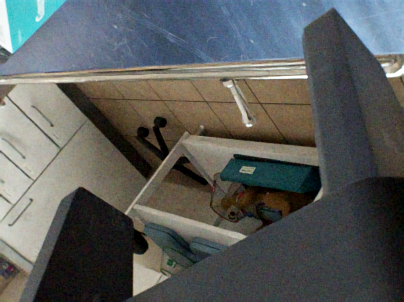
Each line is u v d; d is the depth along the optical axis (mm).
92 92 2823
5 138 2539
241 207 2023
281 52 386
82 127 2837
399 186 51
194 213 2730
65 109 2765
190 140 2325
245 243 58
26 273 3027
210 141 2264
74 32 552
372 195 51
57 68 658
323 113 84
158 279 1819
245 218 2476
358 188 52
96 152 2903
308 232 53
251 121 566
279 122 1999
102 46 541
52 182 2748
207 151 2272
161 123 2539
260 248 56
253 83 1890
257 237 58
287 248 54
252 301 53
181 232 2093
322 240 51
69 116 2783
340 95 83
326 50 96
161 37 463
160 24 448
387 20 308
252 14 371
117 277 137
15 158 2610
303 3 335
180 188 2946
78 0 494
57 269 123
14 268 3131
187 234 2066
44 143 2703
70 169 2809
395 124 93
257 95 1938
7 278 3111
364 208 50
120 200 3026
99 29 516
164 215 2057
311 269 50
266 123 2059
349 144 74
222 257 60
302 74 465
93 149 2890
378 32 319
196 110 2307
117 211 150
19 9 427
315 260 50
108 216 146
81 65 609
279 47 383
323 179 75
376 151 71
